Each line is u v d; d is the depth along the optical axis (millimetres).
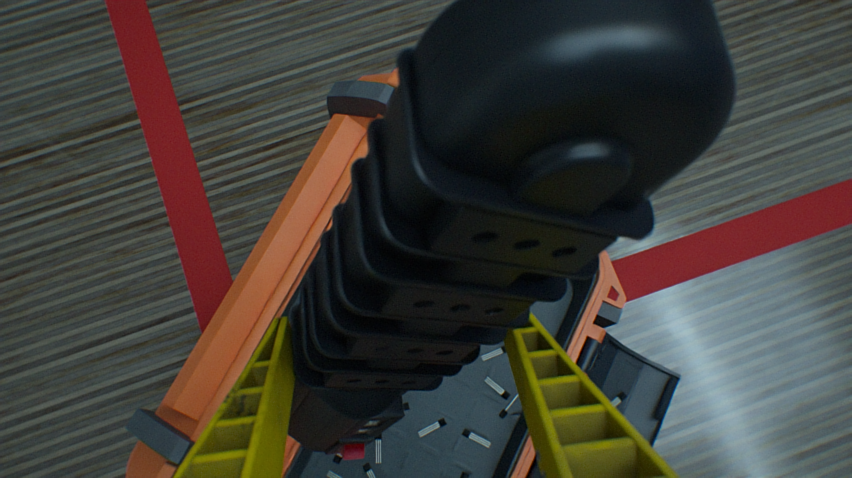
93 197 532
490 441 467
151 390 488
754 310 497
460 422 471
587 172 106
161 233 522
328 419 250
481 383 478
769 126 539
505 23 95
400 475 462
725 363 486
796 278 503
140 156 541
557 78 92
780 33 563
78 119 552
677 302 500
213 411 300
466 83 97
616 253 511
